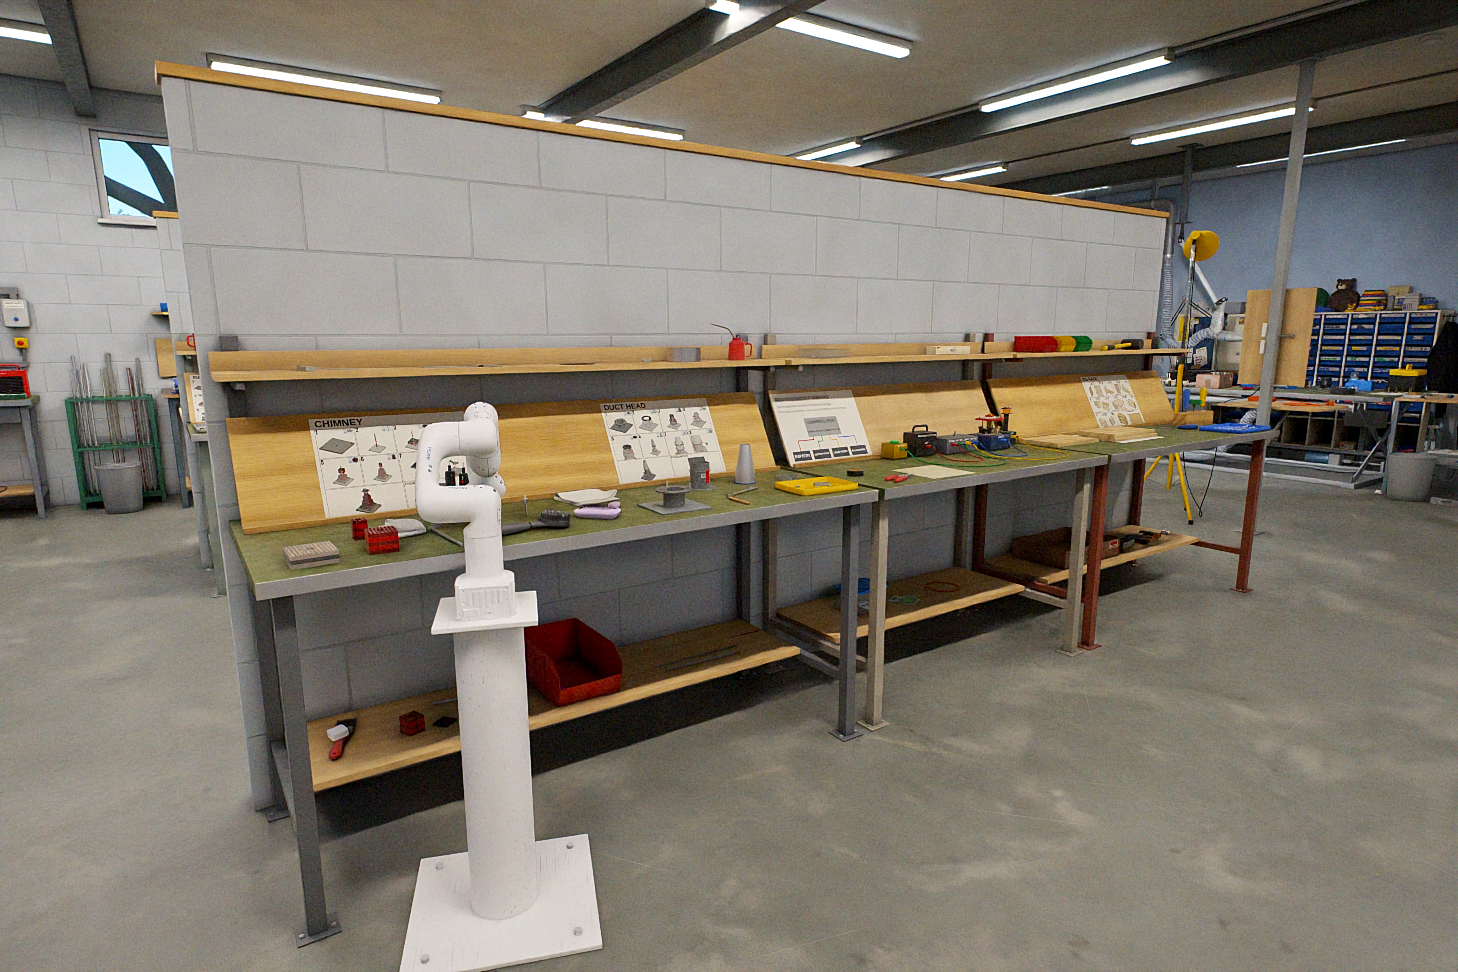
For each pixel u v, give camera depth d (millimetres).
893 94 6539
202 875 2113
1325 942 1876
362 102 2256
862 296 3407
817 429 3211
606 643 2652
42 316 6405
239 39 5322
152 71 5983
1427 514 6202
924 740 2789
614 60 5708
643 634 3053
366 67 5867
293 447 2218
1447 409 7502
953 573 3880
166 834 2286
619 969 1794
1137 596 4300
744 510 2348
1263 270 9921
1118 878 2089
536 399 2677
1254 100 6788
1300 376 5344
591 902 1985
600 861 2157
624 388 2851
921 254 3561
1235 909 1980
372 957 1833
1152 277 4601
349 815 2368
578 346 2731
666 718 2951
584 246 2689
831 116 7196
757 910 1974
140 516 6236
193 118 2061
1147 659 3476
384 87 6200
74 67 5201
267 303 2211
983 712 2994
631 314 2822
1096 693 3150
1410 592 4364
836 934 1895
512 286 2575
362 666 2497
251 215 2160
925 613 3330
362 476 2283
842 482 2716
